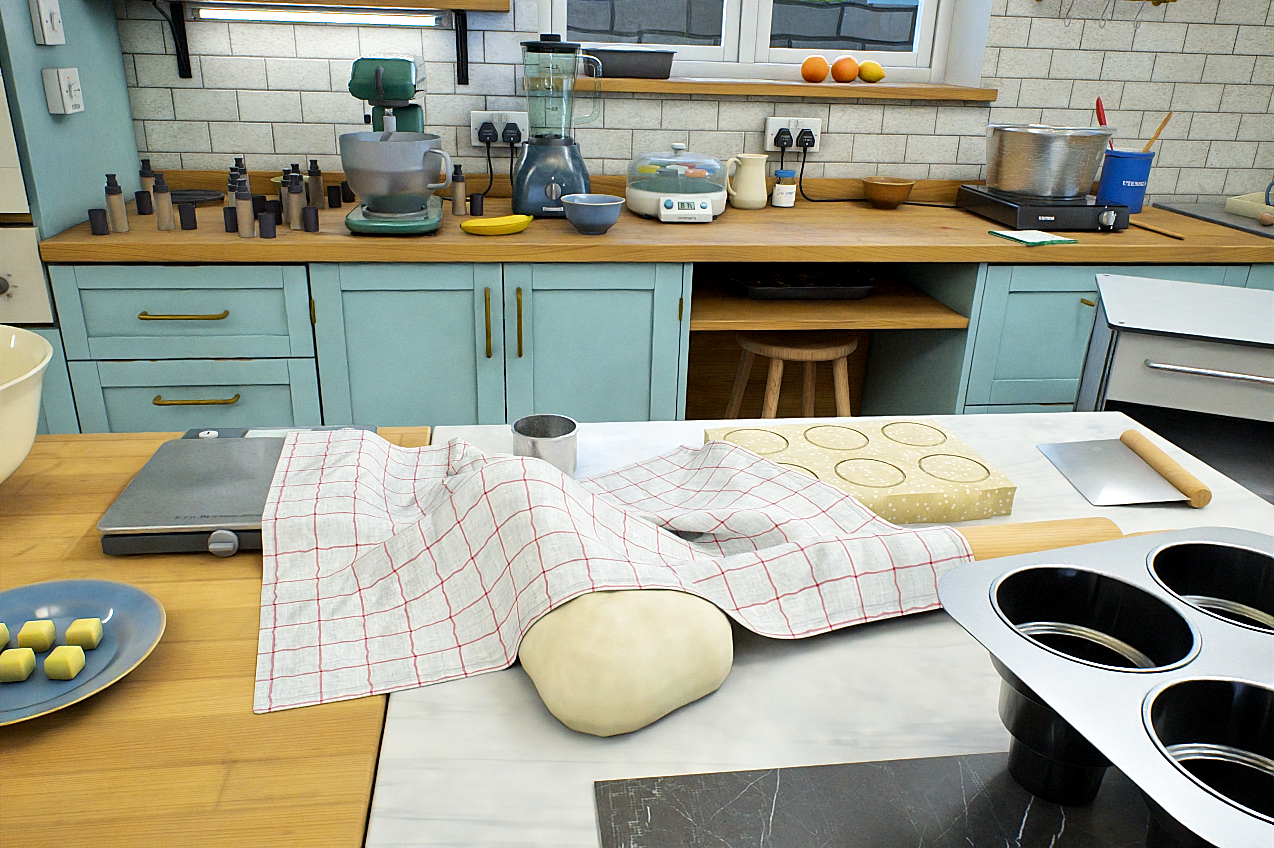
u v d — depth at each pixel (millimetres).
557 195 2236
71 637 654
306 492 840
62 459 961
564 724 615
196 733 597
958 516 890
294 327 2029
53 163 1957
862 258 2118
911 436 997
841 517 847
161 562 784
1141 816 553
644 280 2091
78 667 635
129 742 588
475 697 638
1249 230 2456
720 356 2812
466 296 2060
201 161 2441
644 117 2543
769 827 537
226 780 561
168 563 783
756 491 866
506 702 634
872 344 2826
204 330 2014
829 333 2462
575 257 2033
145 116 2385
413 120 2188
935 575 730
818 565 717
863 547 730
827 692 654
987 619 528
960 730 621
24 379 787
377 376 2100
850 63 2642
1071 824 545
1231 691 484
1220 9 2637
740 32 2712
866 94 2562
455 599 719
